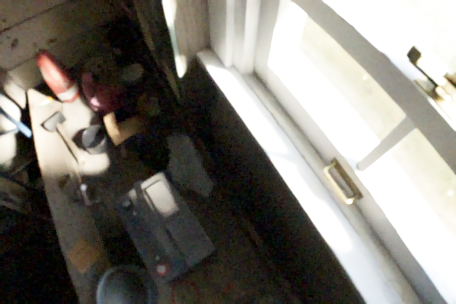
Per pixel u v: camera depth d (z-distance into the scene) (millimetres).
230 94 546
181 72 626
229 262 793
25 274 1504
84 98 1065
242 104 535
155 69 1020
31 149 1529
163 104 1047
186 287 758
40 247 1591
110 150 958
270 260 718
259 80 576
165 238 589
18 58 1043
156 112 960
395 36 275
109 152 954
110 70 1133
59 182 881
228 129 856
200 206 871
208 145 1183
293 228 719
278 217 808
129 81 1034
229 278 748
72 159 939
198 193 884
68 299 1454
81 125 1005
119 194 884
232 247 814
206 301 741
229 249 811
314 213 440
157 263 606
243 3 415
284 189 642
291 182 464
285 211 715
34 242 1604
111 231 827
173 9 468
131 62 1151
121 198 675
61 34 1088
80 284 745
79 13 1061
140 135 928
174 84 757
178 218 648
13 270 1510
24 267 1524
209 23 543
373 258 405
